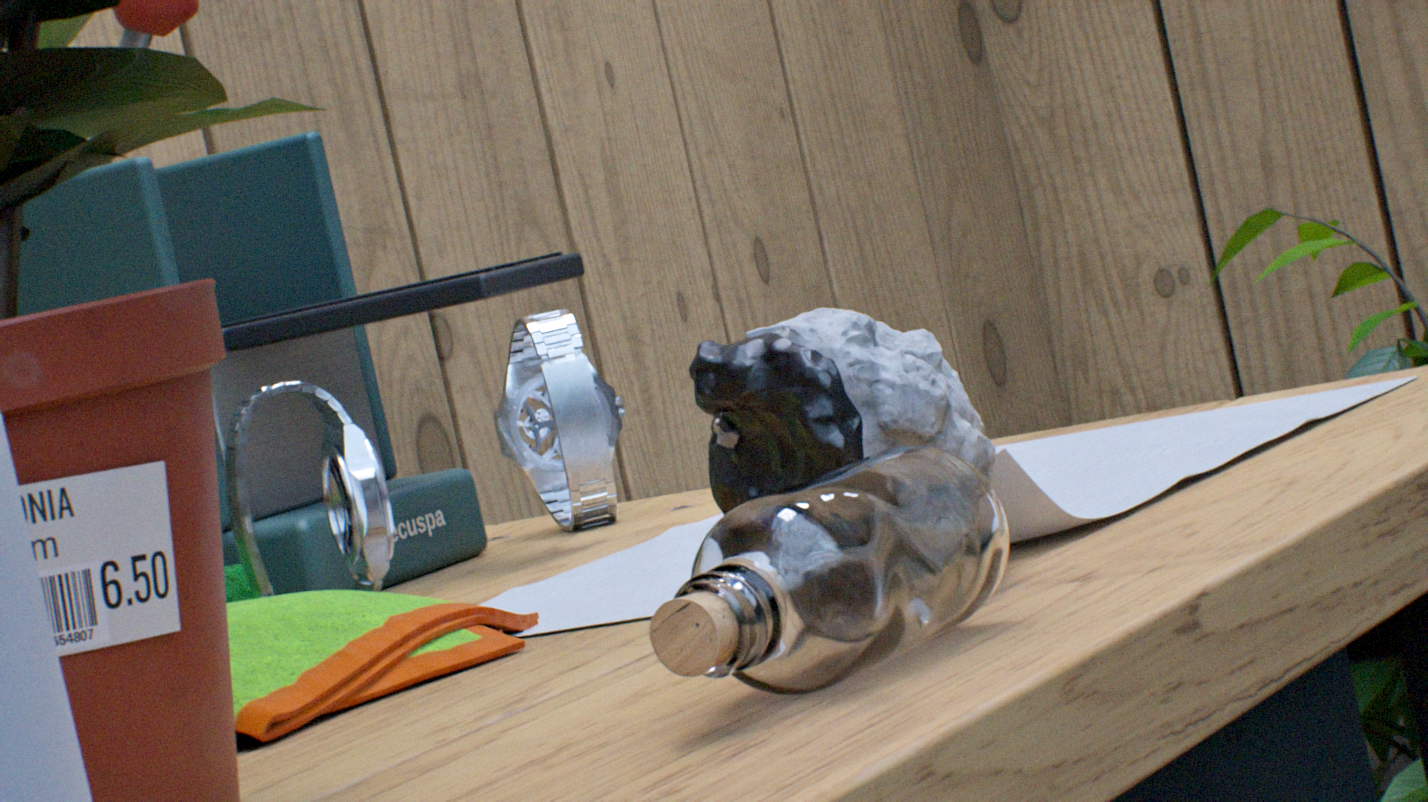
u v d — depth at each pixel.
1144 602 0.718
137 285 1.100
